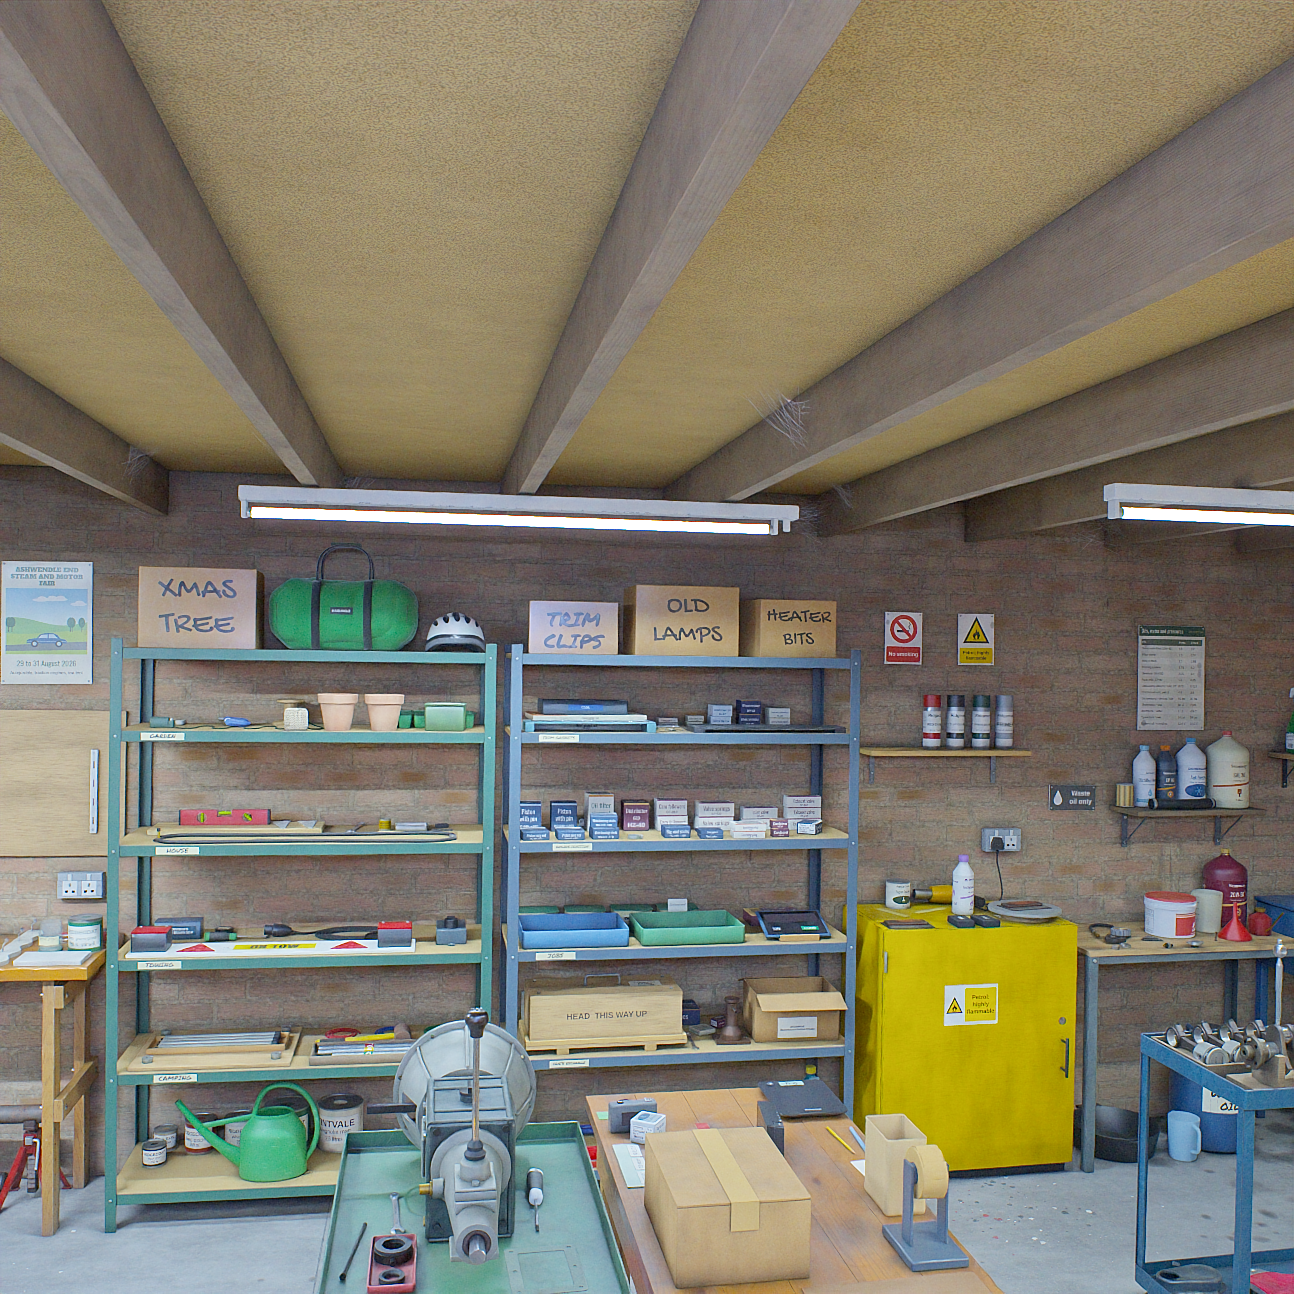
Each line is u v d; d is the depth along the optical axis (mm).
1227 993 4899
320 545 4300
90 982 4159
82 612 4154
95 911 4162
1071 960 4305
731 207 1642
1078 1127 4496
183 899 4215
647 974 4497
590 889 4463
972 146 1427
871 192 1578
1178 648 4873
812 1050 4151
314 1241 3734
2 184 1583
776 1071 4581
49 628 4135
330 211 1677
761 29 897
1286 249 1758
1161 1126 4754
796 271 1914
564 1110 4442
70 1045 4145
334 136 1427
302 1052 4012
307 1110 4145
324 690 4300
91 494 4168
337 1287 2004
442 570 4374
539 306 2134
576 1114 4448
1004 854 4746
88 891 4120
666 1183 2158
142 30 1179
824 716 4619
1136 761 4773
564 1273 2066
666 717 4460
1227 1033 3319
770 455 3064
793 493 4588
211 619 3872
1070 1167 4364
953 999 4226
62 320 2259
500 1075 2415
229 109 1356
